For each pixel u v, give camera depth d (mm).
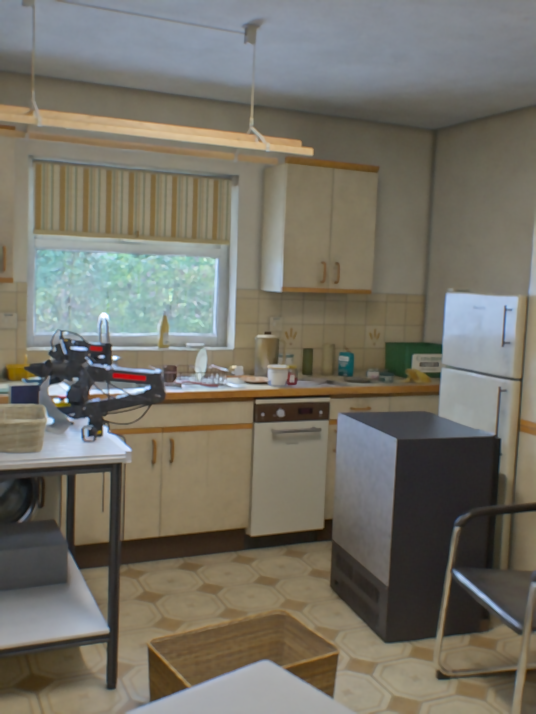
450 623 3357
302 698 1187
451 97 4207
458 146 4920
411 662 3119
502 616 2561
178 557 4148
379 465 3329
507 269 4517
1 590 3090
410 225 5137
